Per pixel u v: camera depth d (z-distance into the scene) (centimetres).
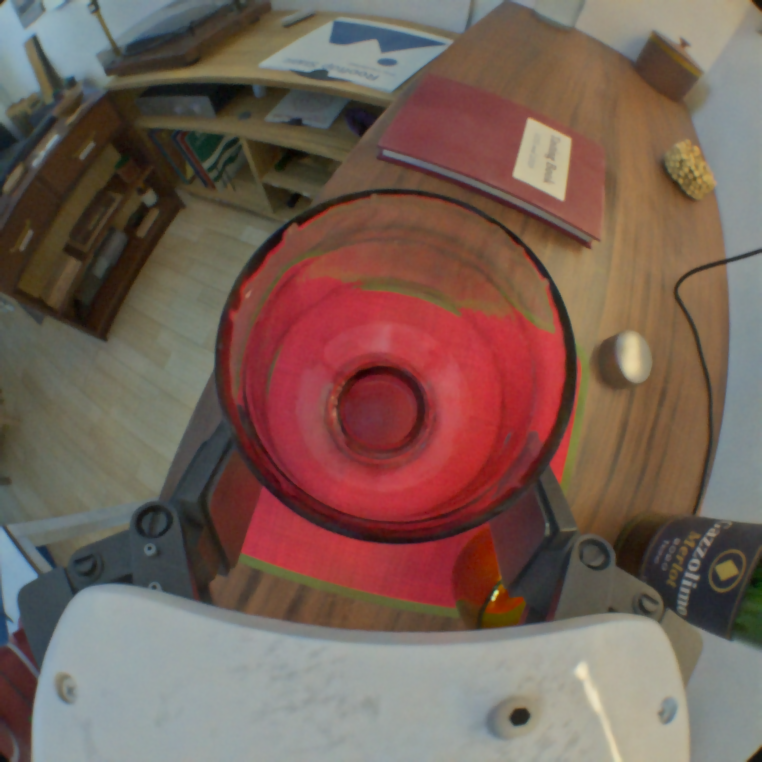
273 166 94.3
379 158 27.3
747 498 18.0
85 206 87.7
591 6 30.3
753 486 17.7
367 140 27.9
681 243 27.6
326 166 94.4
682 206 28.8
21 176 46.9
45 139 49.7
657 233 27.5
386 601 21.5
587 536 6.7
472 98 27.2
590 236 24.8
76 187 78.4
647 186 28.8
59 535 42.4
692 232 28.1
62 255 81.3
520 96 30.2
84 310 103.5
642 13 23.1
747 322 24.3
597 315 25.5
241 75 50.4
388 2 52.0
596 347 25.1
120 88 55.1
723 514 20.5
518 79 31.0
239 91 73.9
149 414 109.6
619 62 35.9
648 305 26.0
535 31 35.3
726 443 24.0
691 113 36.1
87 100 52.6
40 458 104.1
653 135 31.2
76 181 65.1
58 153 52.0
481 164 25.4
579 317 25.4
